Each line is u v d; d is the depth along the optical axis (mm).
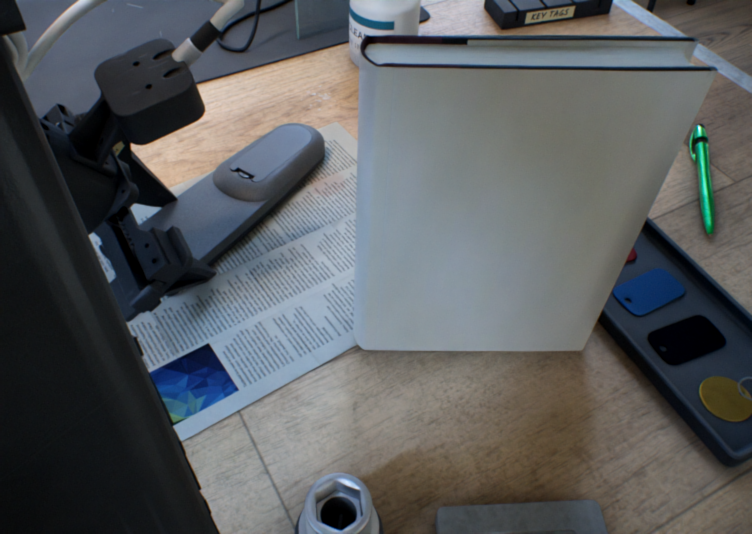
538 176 337
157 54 381
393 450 409
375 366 447
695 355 451
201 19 723
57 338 101
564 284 402
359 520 331
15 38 369
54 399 105
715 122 626
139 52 383
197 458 403
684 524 382
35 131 92
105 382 109
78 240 100
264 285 489
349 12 650
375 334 440
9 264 93
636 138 319
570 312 423
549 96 301
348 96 642
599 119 310
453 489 393
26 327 98
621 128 314
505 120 310
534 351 457
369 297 410
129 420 114
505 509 375
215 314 471
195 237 493
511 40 304
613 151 325
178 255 403
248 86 650
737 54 2223
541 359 453
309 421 420
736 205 554
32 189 92
